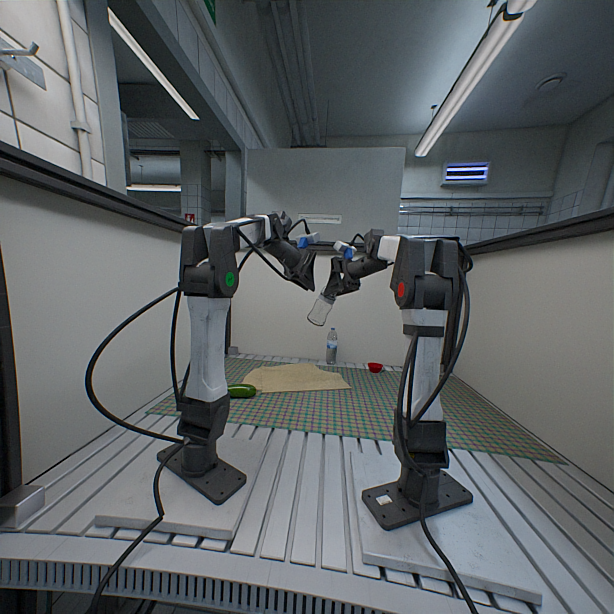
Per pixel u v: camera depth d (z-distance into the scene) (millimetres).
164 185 4764
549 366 715
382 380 1092
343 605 351
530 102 2799
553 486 566
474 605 336
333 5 1908
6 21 590
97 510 451
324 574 372
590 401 613
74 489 500
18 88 603
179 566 374
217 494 453
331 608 354
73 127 700
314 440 663
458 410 862
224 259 461
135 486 476
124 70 2627
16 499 433
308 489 508
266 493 493
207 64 1322
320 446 640
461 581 353
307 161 1699
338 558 389
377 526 422
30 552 397
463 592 344
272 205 1765
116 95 817
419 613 342
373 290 1256
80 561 383
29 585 395
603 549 449
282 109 2844
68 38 677
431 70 2397
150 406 786
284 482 522
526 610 357
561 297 694
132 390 739
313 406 839
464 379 1121
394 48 2197
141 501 447
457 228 3434
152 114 2760
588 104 2866
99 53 768
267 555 388
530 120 3075
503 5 1643
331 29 2064
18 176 434
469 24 2025
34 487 453
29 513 441
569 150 3110
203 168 3683
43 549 399
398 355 1284
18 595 484
